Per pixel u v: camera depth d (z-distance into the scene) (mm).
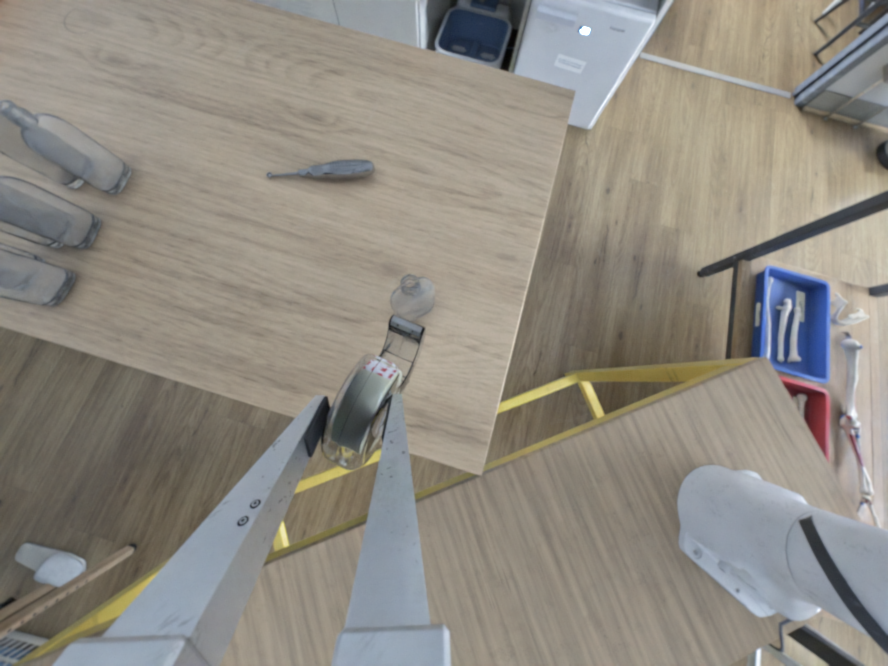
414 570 92
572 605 454
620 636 448
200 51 535
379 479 122
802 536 346
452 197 492
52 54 521
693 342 1391
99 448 1202
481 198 494
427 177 498
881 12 1742
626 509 486
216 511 109
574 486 490
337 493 1200
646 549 474
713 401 528
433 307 451
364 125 515
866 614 285
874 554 295
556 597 456
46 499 1157
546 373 1335
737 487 442
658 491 493
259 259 457
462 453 409
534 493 485
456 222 483
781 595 387
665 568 470
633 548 474
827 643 729
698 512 460
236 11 557
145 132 496
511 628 445
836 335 1192
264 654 427
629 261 1467
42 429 1208
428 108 528
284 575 448
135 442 1211
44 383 1245
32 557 1108
